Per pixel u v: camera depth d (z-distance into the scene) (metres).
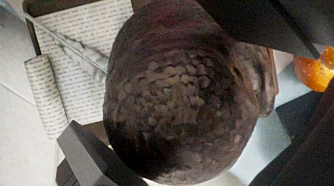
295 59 0.389
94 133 0.183
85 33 0.170
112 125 0.108
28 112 0.380
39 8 0.168
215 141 0.103
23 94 0.389
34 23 0.167
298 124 0.418
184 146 0.102
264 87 0.132
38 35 0.170
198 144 0.102
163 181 0.111
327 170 0.051
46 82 0.167
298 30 0.098
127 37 0.143
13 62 0.405
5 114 0.355
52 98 0.169
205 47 0.108
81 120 0.181
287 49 0.110
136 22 0.146
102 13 0.169
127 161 0.111
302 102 0.436
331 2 0.064
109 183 0.089
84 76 0.175
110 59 0.153
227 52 0.120
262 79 0.132
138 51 0.111
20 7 0.350
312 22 0.091
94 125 0.182
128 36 0.143
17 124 0.360
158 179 0.111
